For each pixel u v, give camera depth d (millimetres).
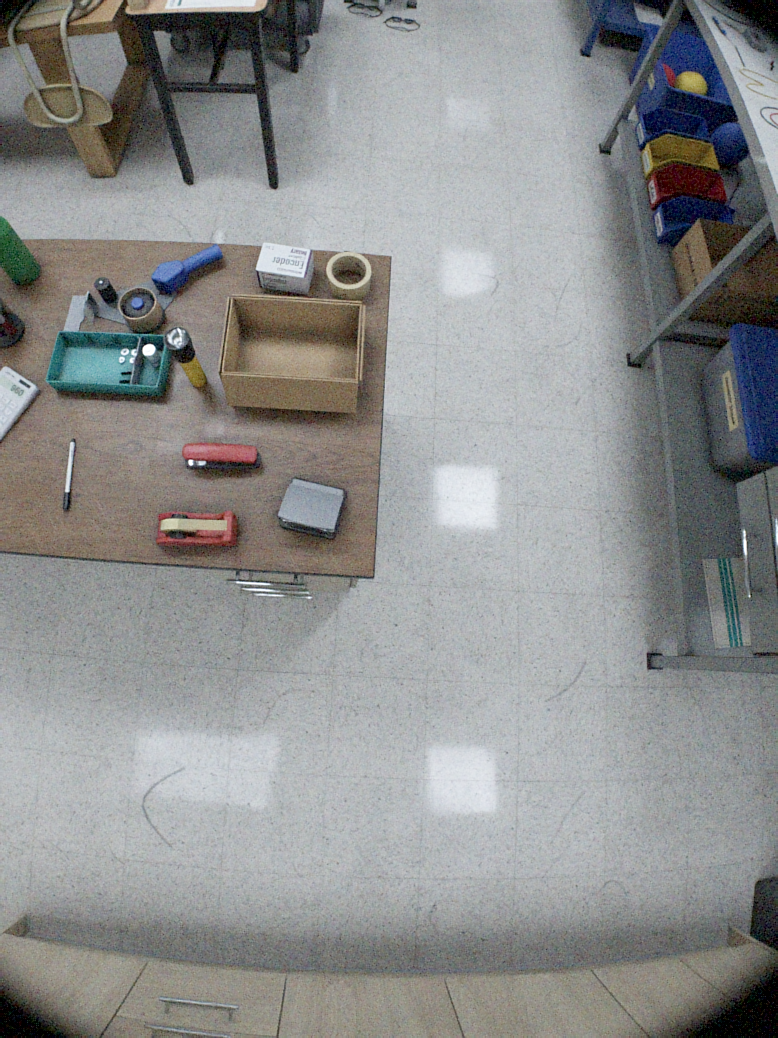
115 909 1485
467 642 1755
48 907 1467
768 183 1207
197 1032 1001
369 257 1215
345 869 1563
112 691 1646
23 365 1099
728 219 1901
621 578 1841
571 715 1718
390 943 1515
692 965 1348
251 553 1034
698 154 2032
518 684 1732
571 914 1563
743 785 1689
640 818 1648
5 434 1057
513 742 1687
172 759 1609
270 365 1129
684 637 1605
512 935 1539
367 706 1687
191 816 1572
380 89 2339
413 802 1624
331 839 1583
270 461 1082
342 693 1691
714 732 1729
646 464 1952
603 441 1963
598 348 2060
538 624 1784
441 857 1588
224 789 1599
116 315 1138
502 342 2037
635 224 2034
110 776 1583
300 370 1130
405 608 1769
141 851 1535
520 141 2309
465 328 2042
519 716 1708
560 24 2577
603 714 1724
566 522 1877
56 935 1446
